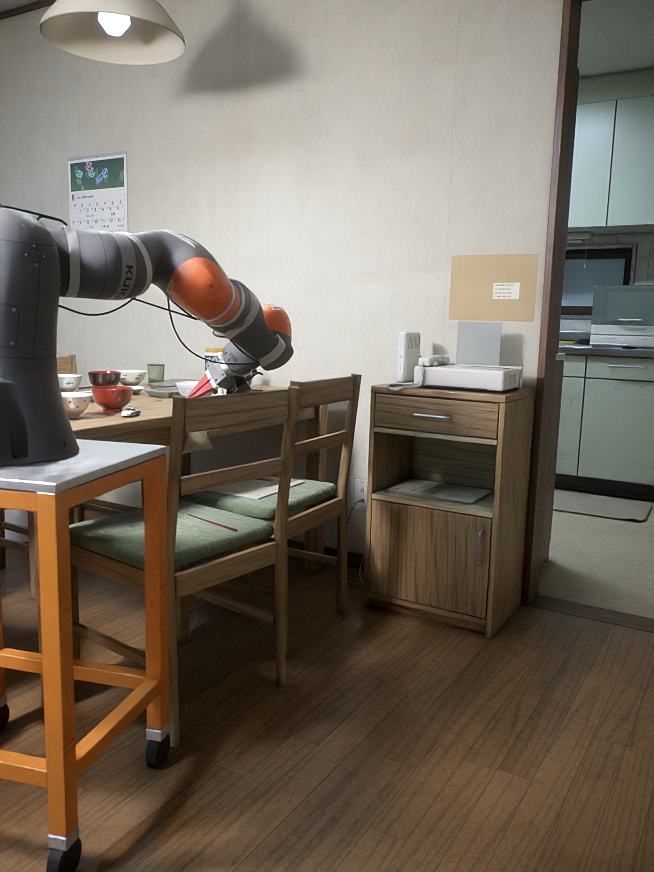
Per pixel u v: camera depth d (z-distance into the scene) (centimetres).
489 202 245.2
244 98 289.9
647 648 223.4
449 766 161.3
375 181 265.4
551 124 232.2
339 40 266.1
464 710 184.8
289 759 162.3
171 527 158.3
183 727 173.8
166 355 327.1
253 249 296.3
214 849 134.3
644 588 274.8
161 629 153.0
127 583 170.0
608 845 138.0
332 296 280.2
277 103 282.5
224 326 175.3
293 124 280.0
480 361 240.9
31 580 248.1
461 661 211.6
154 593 151.6
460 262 252.7
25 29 348.2
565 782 156.7
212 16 293.0
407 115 256.3
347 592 262.9
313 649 216.7
